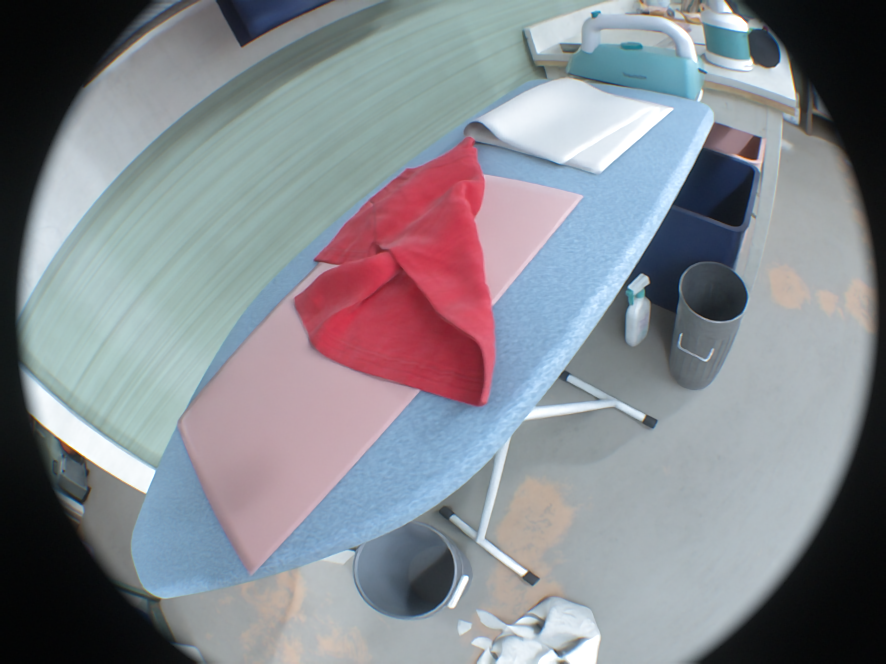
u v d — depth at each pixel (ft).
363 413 0.954
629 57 1.613
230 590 3.351
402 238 1.257
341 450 0.904
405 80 1.994
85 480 5.435
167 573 0.768
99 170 1.060
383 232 1.357
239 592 3.319
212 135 1.420
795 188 4.244
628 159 1.260
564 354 0.905
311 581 3.297
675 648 1.793
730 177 3.199
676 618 2.010
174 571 0.770
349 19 1.579
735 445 2.796
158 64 1.044
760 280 3.691
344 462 0.880
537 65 2.565
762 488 2.394
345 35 1.618
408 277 1.168
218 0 0.892
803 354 2.910
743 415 2.927
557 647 2.242
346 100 1.819
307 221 1.975
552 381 0.907
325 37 1.554
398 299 1.149
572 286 0.992
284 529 0.799
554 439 3.605
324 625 2.905
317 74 1.637
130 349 1.464
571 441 3.529
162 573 0.769
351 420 0.951
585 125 1.467
